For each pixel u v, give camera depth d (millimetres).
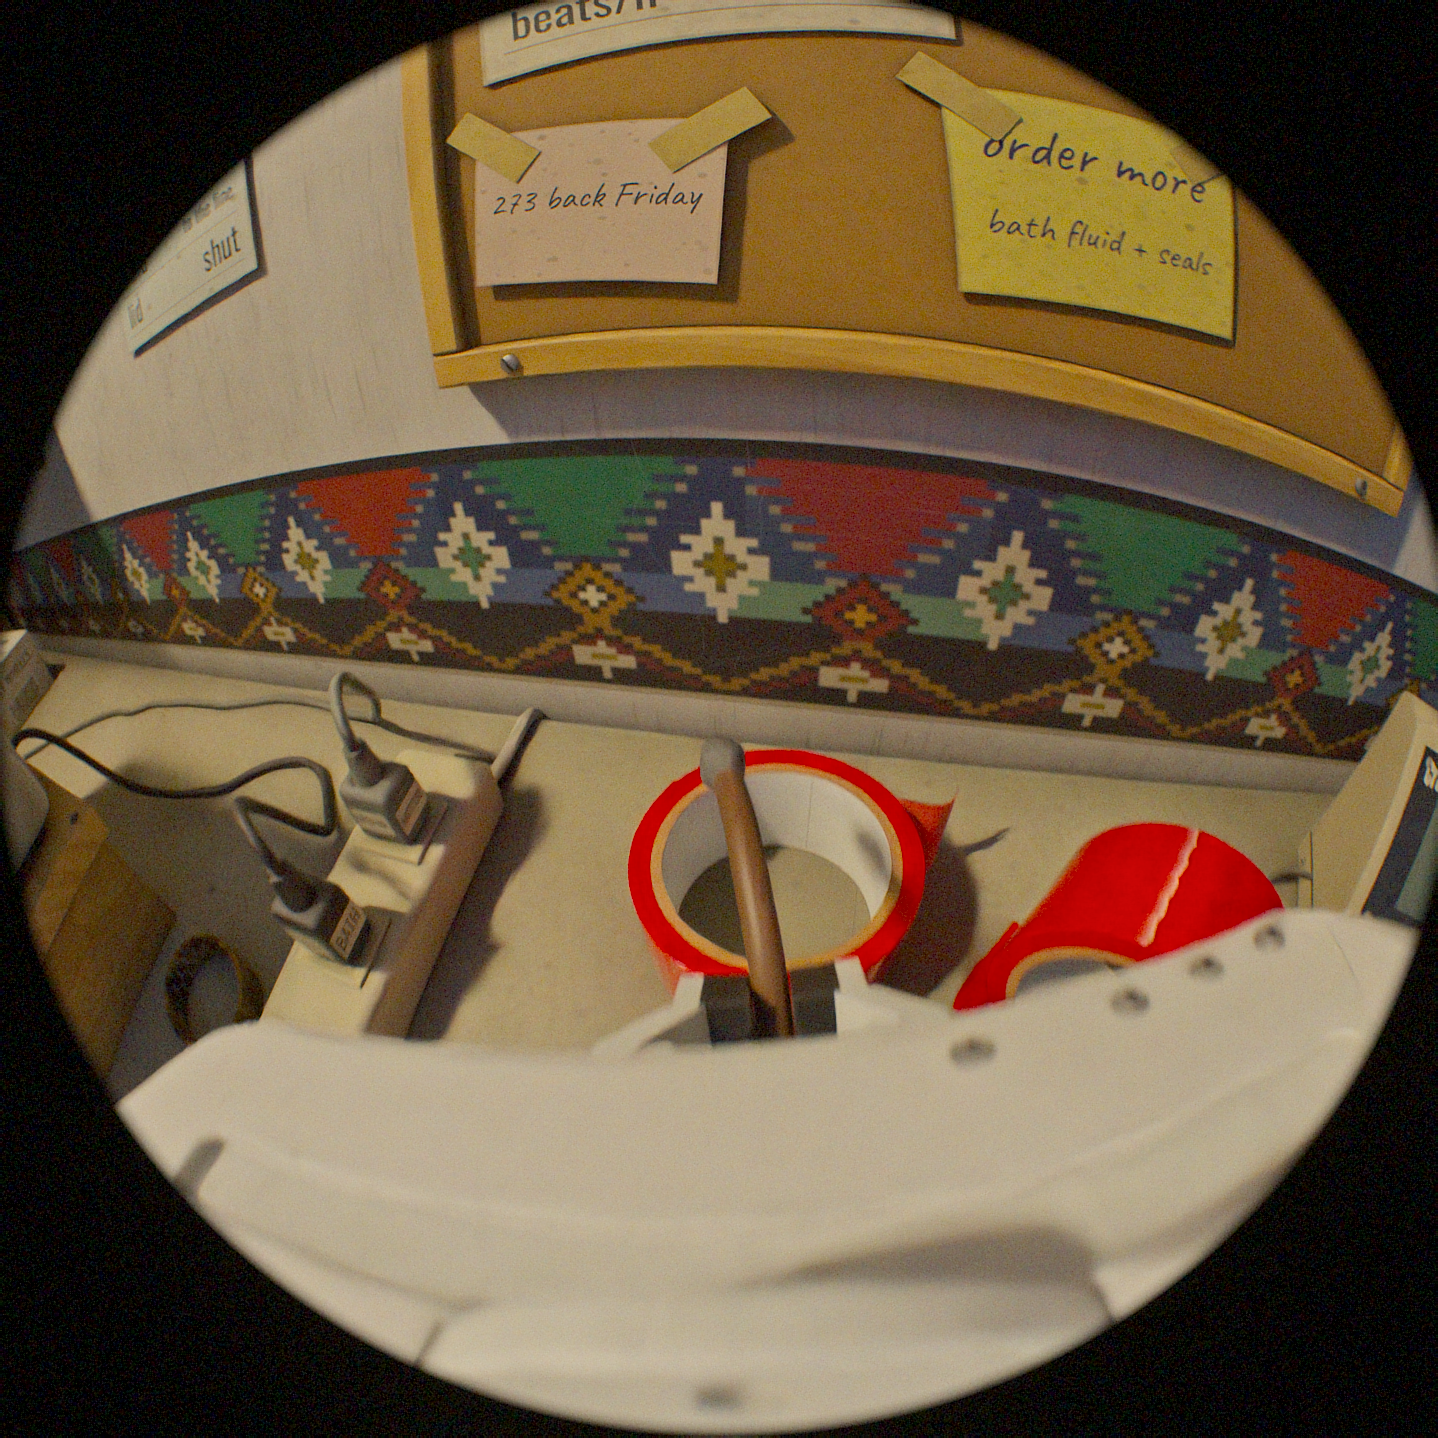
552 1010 226
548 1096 72
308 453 254
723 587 272
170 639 384
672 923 202
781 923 253
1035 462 207
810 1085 70
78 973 163
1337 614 201
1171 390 164
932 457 216
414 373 222
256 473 265
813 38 108
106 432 250
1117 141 107
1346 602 195
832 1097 67
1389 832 153
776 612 276
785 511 243
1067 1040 67
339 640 341
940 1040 75
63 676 420
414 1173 53
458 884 254
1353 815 186
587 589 286
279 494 273
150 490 281
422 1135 61
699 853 261
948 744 309
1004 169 128
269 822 291
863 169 141
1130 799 283
